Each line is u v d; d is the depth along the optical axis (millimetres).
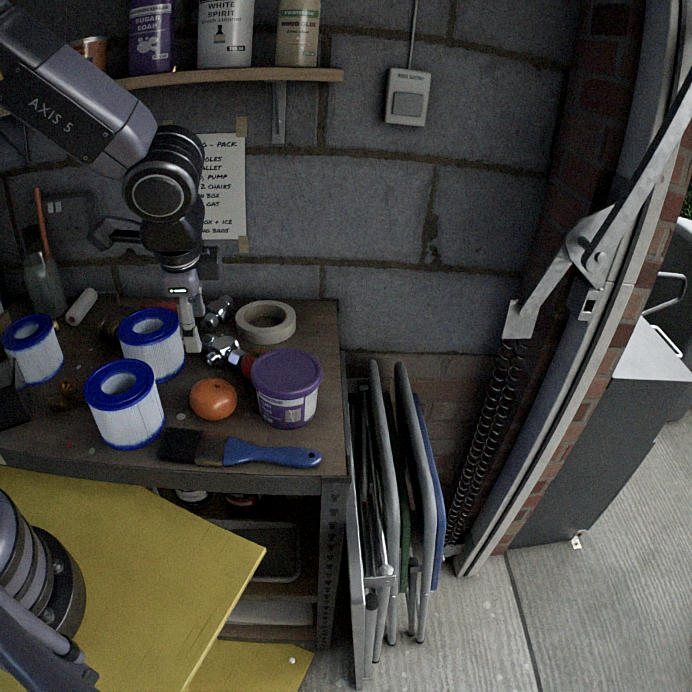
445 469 1304
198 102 656
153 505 607
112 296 870
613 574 1293
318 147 728
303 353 631
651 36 438
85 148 237
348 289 909
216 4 469
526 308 696
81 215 717
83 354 702
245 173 745
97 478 543
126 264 829
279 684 972
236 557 559
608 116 563
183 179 275
